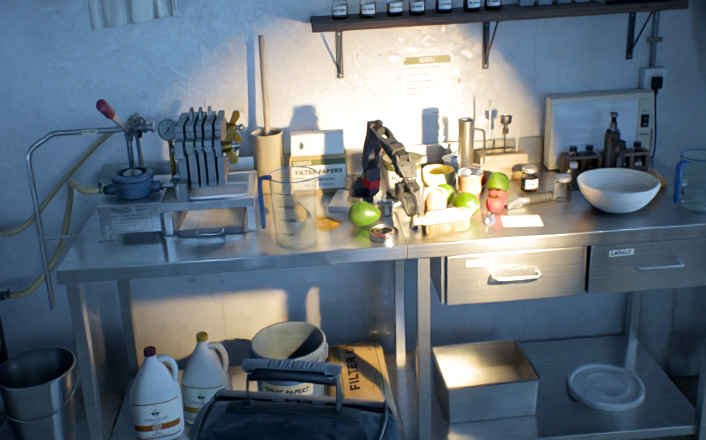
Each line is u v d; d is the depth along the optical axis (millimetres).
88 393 2421
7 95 2782
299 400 1047
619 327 3235
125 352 3115
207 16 2748
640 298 3100
